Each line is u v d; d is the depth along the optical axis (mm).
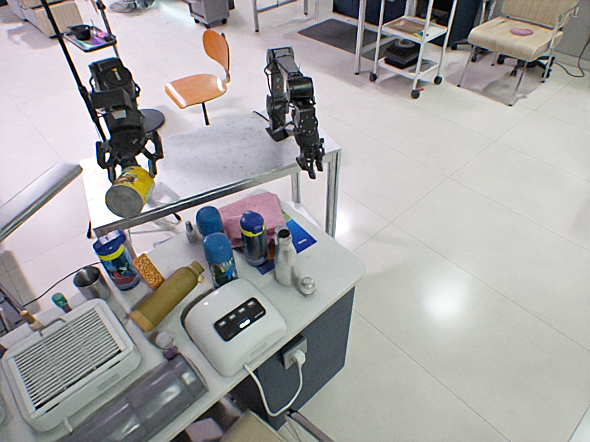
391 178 2640
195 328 986
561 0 2983
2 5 5360
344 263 1195
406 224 2346
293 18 4733
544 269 2091
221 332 939
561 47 3668
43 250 2288
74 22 4467
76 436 825
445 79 3570
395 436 1557
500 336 1836
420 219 2371
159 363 994
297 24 4596
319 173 2699
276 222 1261
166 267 1205
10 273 2178
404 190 2554
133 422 836
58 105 3450
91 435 814
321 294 1121
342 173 2692
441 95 3376
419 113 3188
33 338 974
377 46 3341
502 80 3526
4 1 5353
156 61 4013
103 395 942
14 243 2332
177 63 3966
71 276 2151
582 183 2550
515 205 2429
